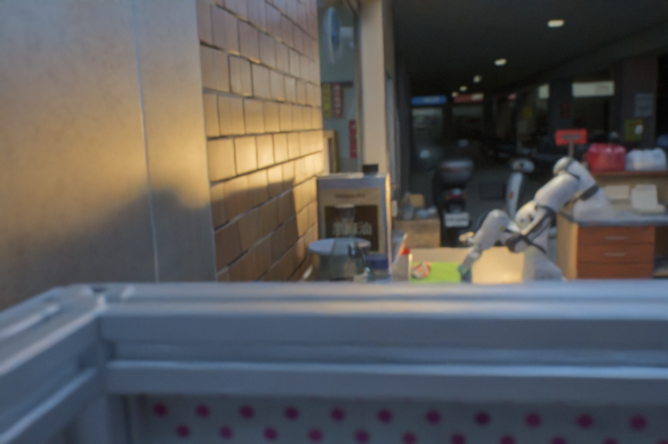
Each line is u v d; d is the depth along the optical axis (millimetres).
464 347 252
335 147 6504
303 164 1255
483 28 9169
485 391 244
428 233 5173
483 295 264
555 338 237
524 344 239
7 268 347
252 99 877
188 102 627
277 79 1034
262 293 281
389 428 295
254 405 304
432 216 5247
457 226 6843
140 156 516
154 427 314
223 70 744
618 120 11418
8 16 352
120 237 479
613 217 4176
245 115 835
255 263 869
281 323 252
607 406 278
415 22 8325
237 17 812
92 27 444
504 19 8415
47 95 388
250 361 262
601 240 4104
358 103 4498
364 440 298
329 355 261
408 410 292
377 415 295
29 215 367
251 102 866
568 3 7421
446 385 246
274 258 983
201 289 293
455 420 290
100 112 453
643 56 10991
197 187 647
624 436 279
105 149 459
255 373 258
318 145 1450
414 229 5185
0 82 344
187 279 614
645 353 241
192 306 265
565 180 2535
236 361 263
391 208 5184
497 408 286
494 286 275
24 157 364
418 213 5232
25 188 364
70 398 243
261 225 909
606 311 234
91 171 438
